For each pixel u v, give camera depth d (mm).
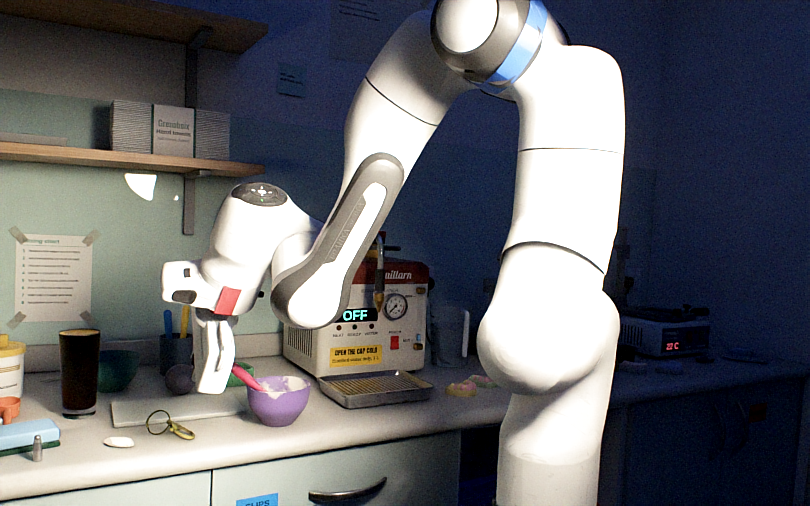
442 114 762
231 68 1523
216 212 1528
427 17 713
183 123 1331
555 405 684
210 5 1486
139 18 1275
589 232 612
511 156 1970
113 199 1412
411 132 746
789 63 1893
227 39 1402
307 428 1072
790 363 1843
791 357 1888
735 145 2048
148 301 1468
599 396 677
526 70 619
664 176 2289
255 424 1082
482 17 599
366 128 739
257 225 790
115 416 1069
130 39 1406
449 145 1850
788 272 1897
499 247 1978
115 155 1211
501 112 1943
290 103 1603
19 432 910
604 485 1531
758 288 1980
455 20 611
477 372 1535
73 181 1369
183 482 963
